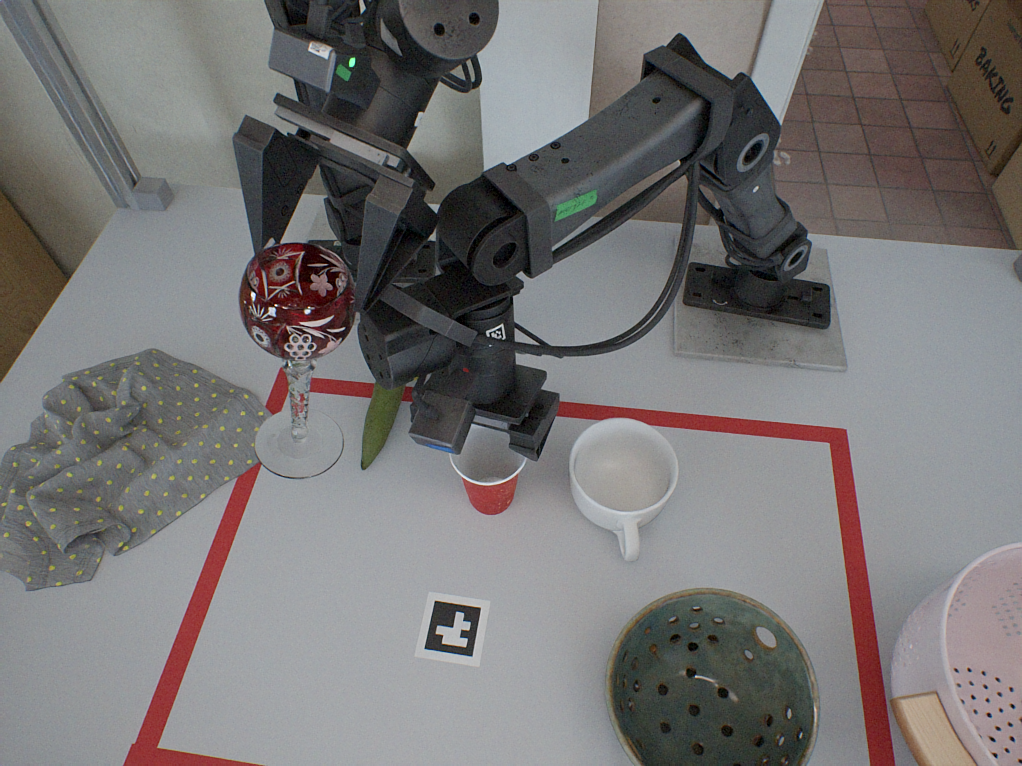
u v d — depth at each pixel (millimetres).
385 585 747
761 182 687
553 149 550
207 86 1173
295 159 505
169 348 937
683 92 551
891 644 704
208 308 977
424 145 1219
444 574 753
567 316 958
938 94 2450
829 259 1013
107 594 745
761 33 998
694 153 604
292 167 506
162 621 728
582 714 671
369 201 453
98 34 1118
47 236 1523
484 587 744
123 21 1095
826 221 2089
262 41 1096
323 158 510
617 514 709
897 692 586
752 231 767
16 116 1269
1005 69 2142
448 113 1162
